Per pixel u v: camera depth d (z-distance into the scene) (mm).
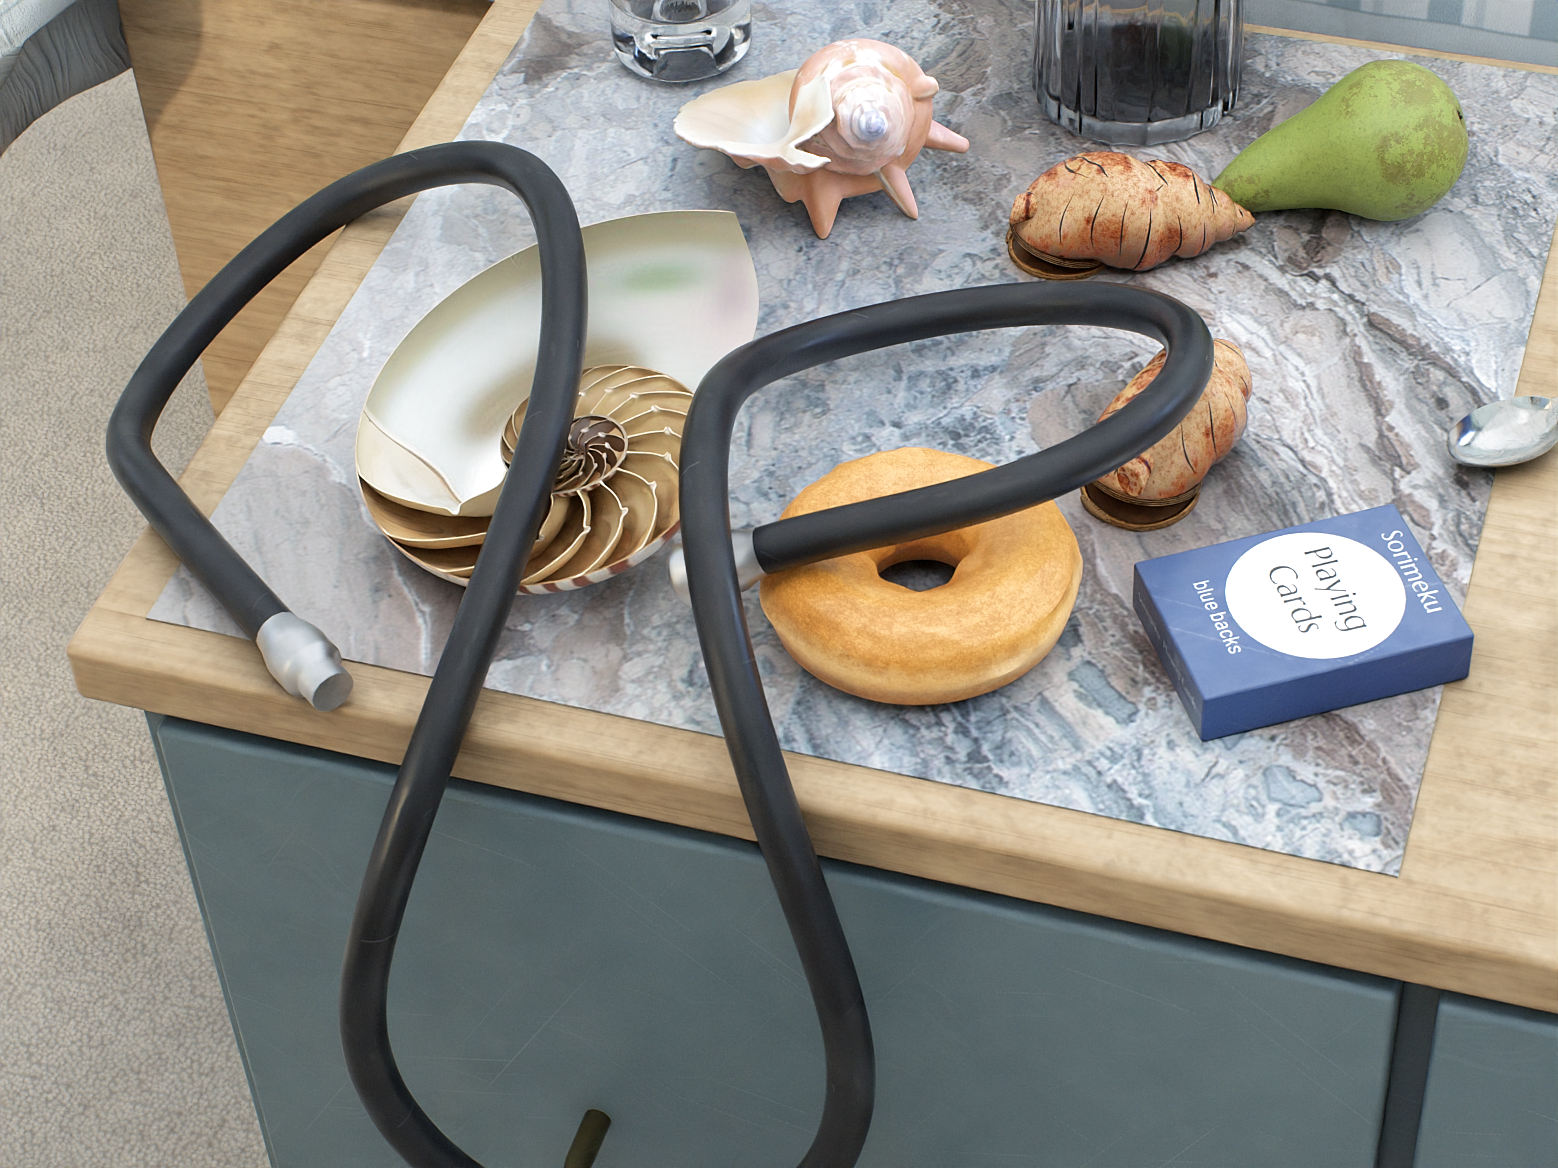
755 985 1054
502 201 1201
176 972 1520
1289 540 1020
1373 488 1065
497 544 1008
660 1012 1083
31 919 1549
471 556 1059
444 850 1057
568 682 1019
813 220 1172
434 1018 1129
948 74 1245
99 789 1608
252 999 1158
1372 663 982
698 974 1060
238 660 1034
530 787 1015
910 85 1159
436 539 1038
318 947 1121
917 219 1181
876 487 1025
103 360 1850
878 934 1014
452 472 1090
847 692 996
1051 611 991
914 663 978
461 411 1104
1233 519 1058
